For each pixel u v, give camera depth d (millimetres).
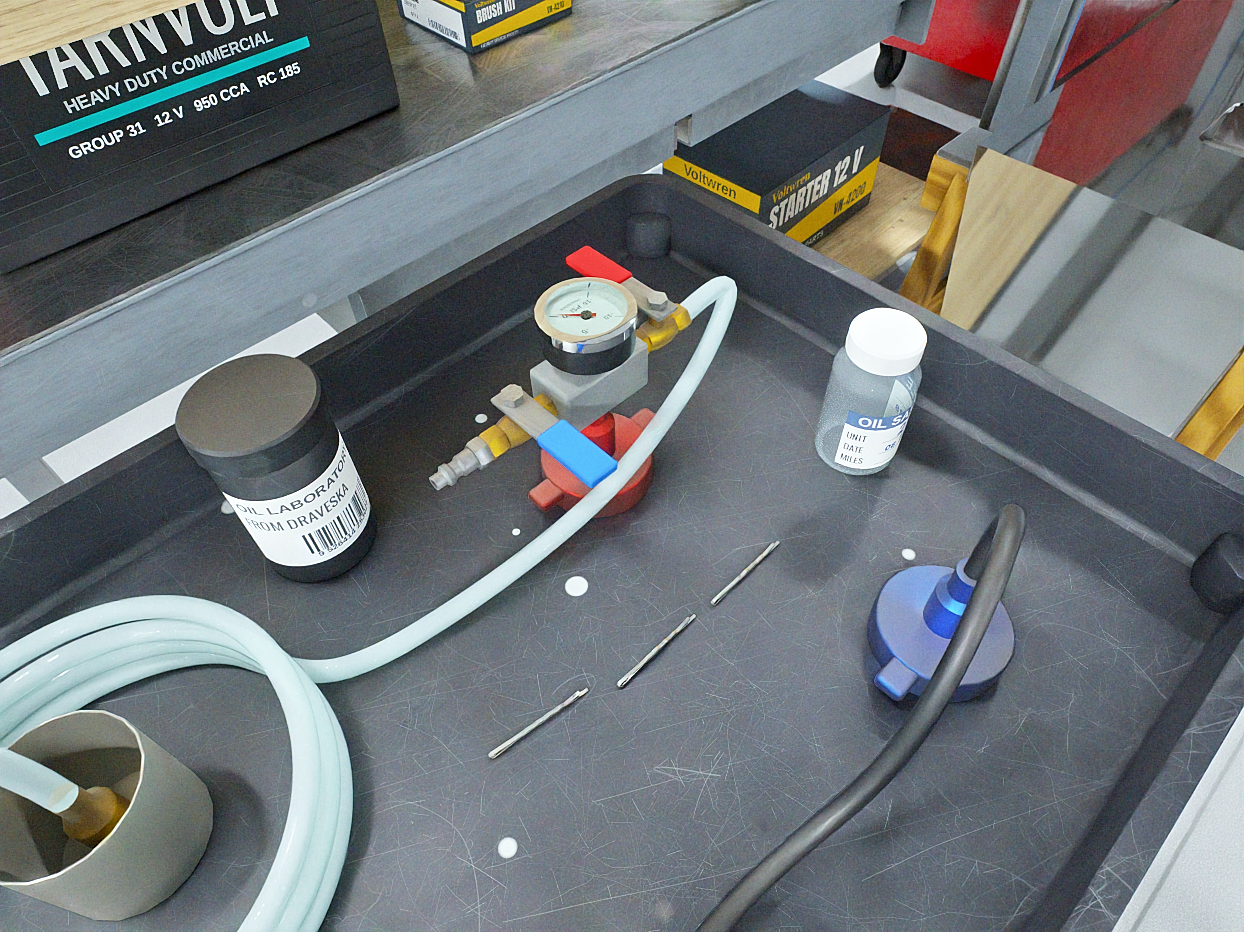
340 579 464
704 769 390
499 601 452
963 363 498
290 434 378
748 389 551
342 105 639
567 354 399
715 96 839
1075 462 478
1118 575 452
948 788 382
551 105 688
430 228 676
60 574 454
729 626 438
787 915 350
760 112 1626
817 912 350
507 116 663
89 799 334
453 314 556
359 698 418
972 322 973
